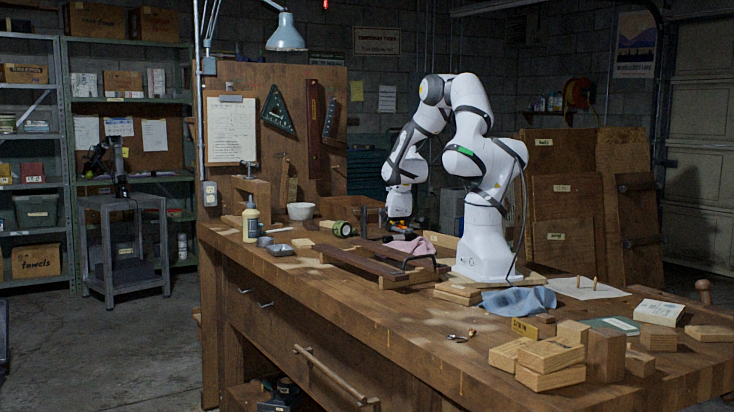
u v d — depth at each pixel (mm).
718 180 5255
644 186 4231
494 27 6889
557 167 3917
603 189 4139
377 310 1547
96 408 2895
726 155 5189
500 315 1519
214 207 2744
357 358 1732
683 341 1367
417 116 2183
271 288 2247
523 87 7084
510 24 6640
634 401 1128
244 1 5437
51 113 4799
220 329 2725
